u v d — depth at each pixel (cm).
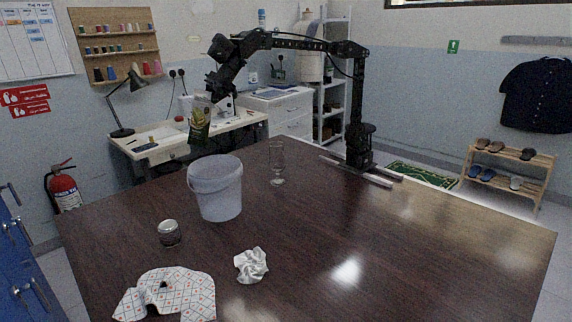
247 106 268.3
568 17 206.4
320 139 347.8
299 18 310.2
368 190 124.9
